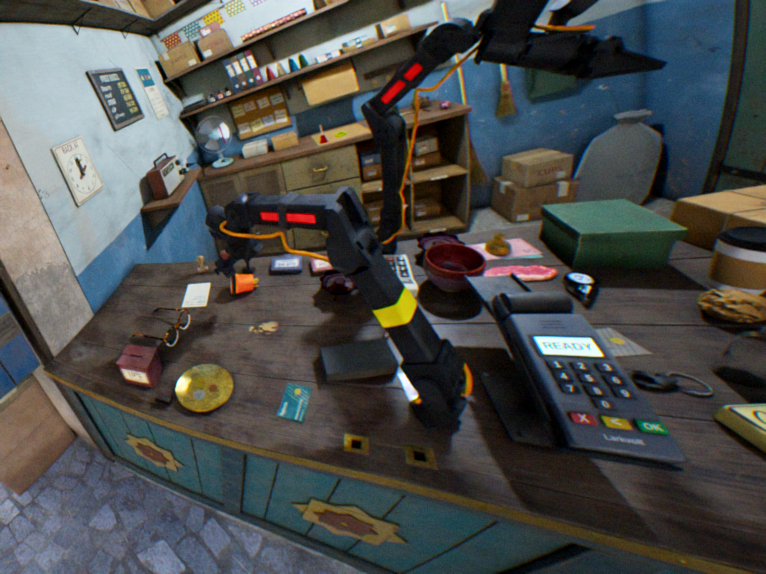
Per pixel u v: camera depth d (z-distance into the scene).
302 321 0.436
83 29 1.358
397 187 0.308
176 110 1.927
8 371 0.769
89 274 1.022
